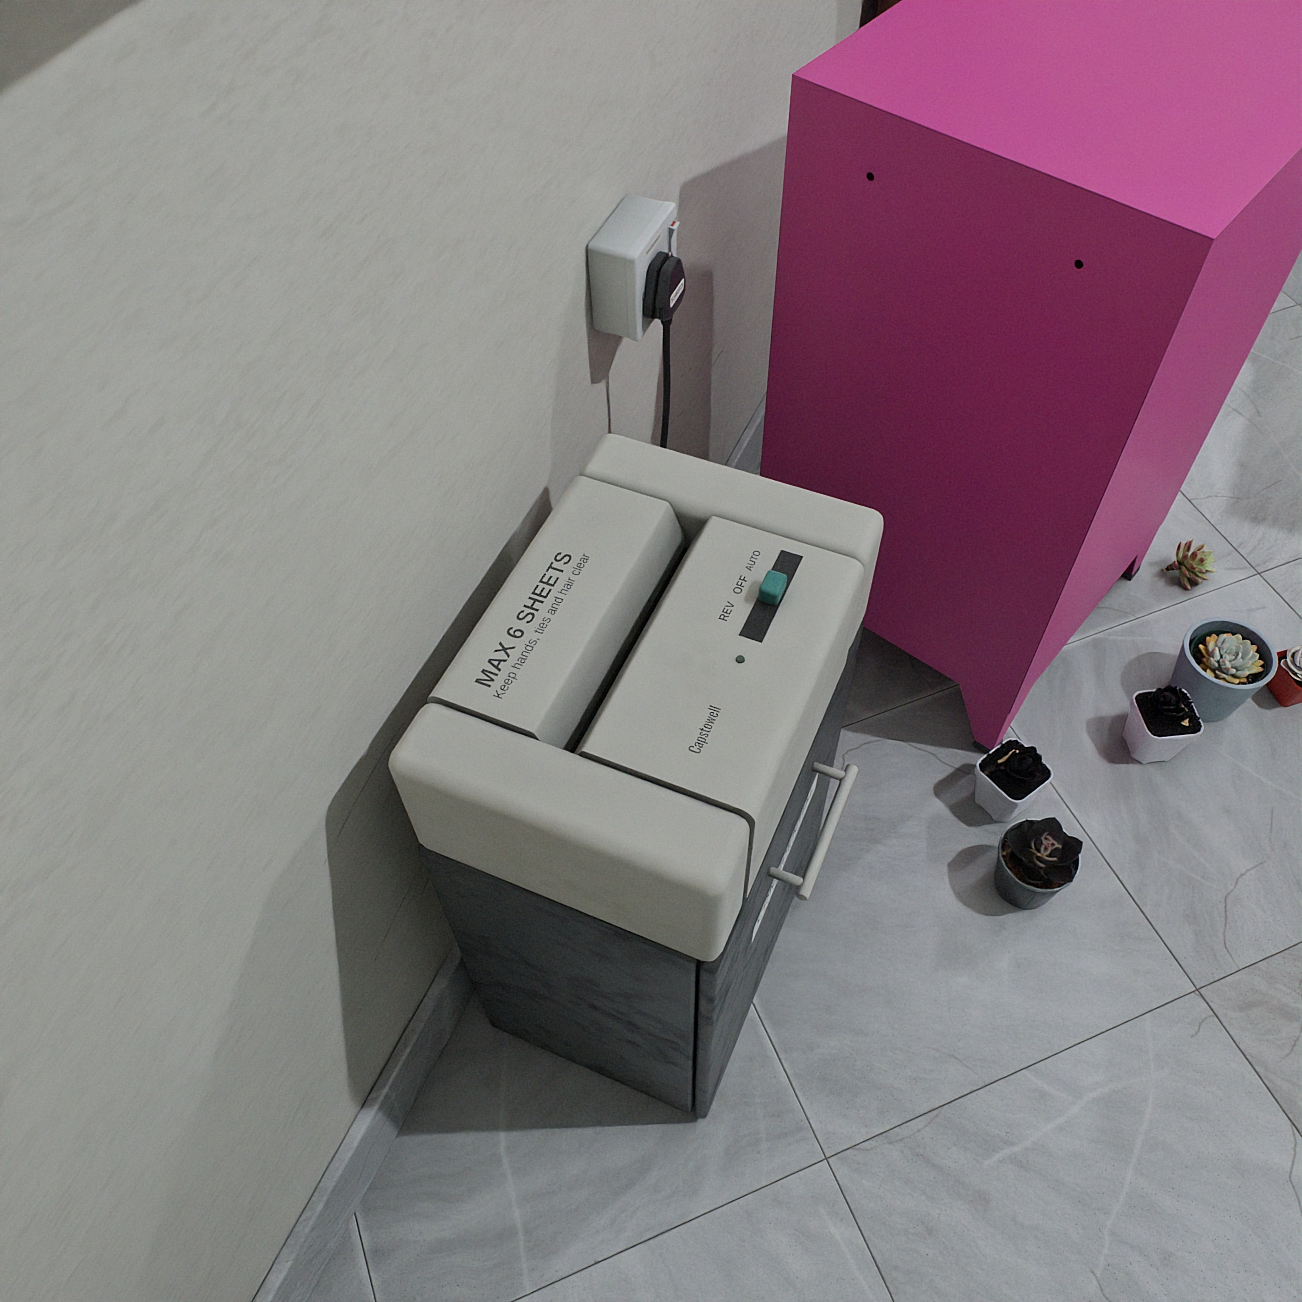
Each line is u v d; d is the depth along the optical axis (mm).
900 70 965
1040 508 1093
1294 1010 1220
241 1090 847
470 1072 1197
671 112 1004
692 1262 1089
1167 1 1027
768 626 824
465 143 715
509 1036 1219
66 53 438
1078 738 1422
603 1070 1160
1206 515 1636
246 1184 906
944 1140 1150
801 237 1073
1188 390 1087
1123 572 1566
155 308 521
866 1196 1121
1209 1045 1200
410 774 764
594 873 761
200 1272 881
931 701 1459
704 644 816
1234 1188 1119
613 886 765
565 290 920
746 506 894
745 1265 1087
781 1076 1189
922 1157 1141
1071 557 1107
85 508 521
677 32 961
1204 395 1184
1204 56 969
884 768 1403
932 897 1302
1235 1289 1068
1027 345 983
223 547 622
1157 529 1492
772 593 823
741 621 828
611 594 845
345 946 935
